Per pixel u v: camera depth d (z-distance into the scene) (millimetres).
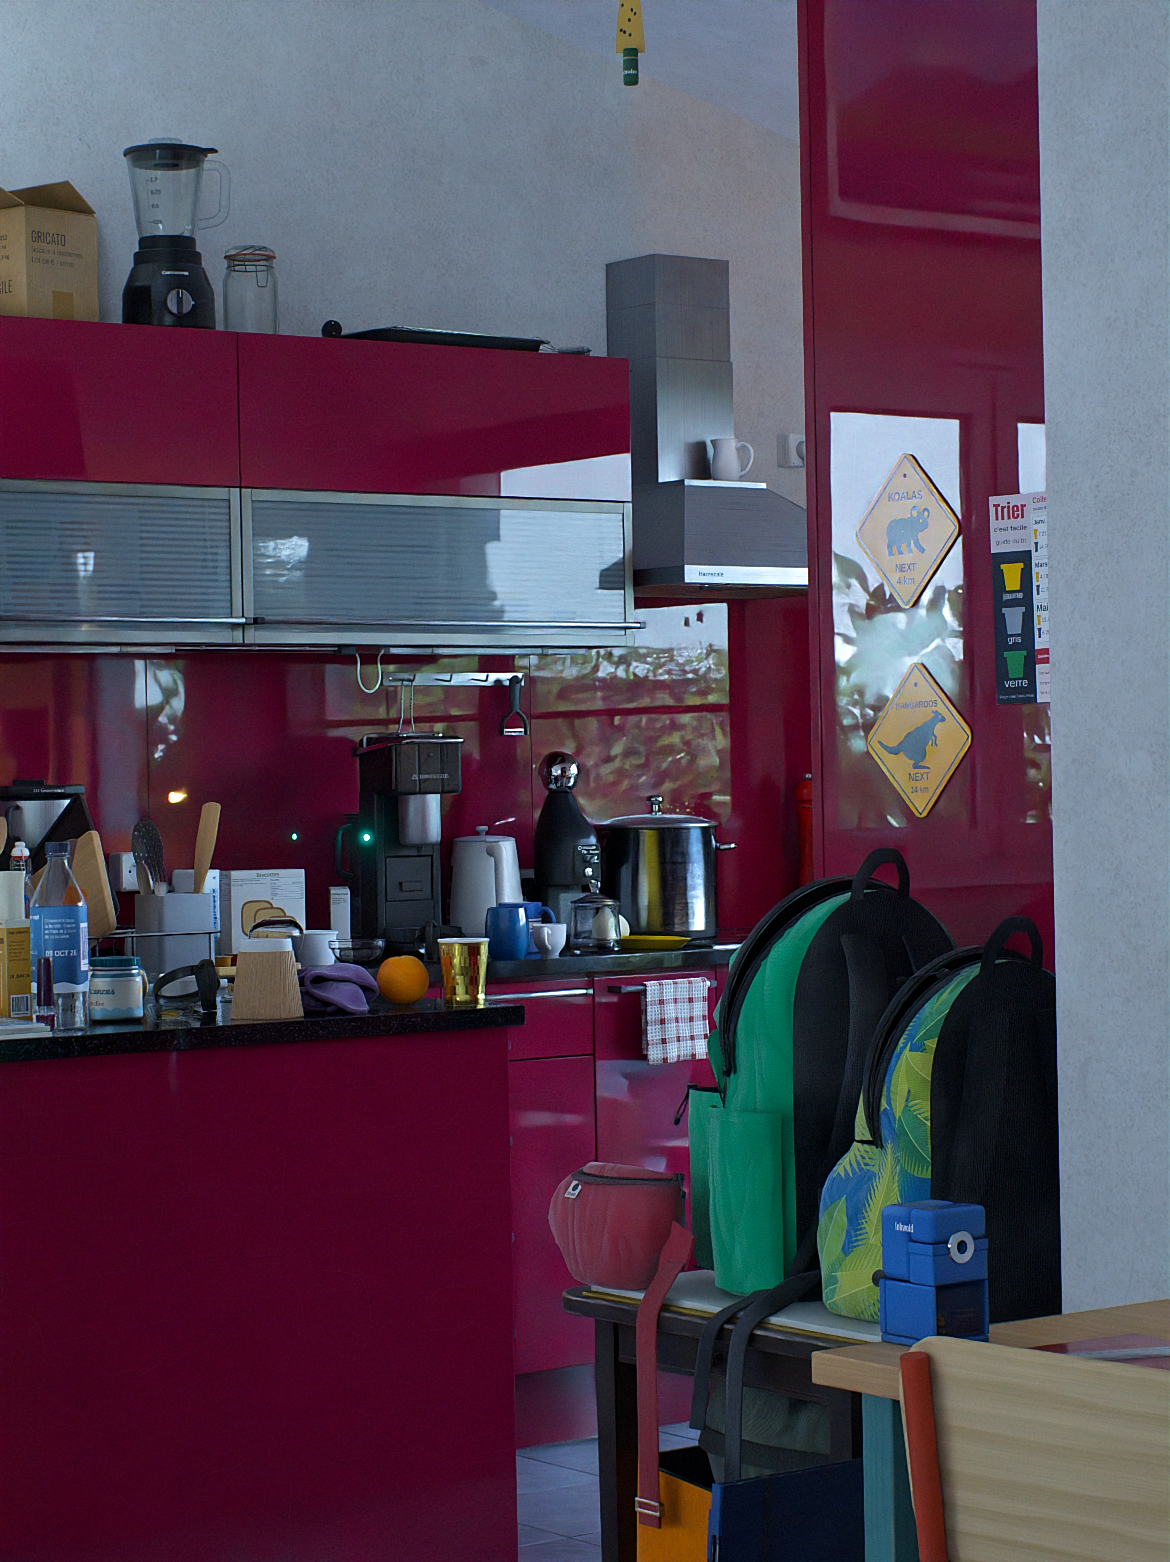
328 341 6397
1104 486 3601
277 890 6411
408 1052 5018
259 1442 4862
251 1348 4857
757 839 7445
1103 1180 3617
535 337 7123
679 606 7328
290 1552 4890
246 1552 4848
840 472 4275
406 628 6636
